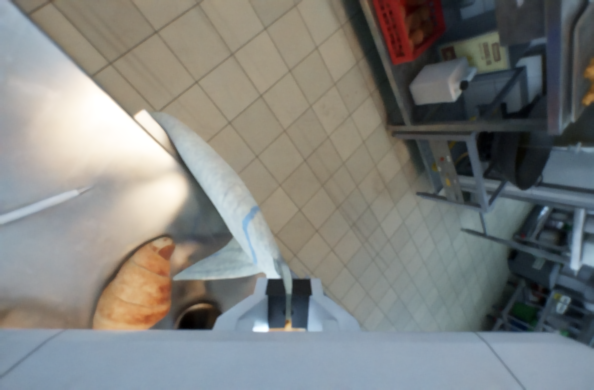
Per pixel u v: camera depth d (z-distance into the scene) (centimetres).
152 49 94.6
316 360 7.0
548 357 7.5
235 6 105.7
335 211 162.0
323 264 167.2
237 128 117.6
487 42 128.3
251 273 19.9
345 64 140.6
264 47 115.6
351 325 9.5
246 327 9.2
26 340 7.3
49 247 26.0
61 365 6.6
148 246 29.5
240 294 39.3
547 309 329.3
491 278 337.7
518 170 159.5
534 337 8.3
